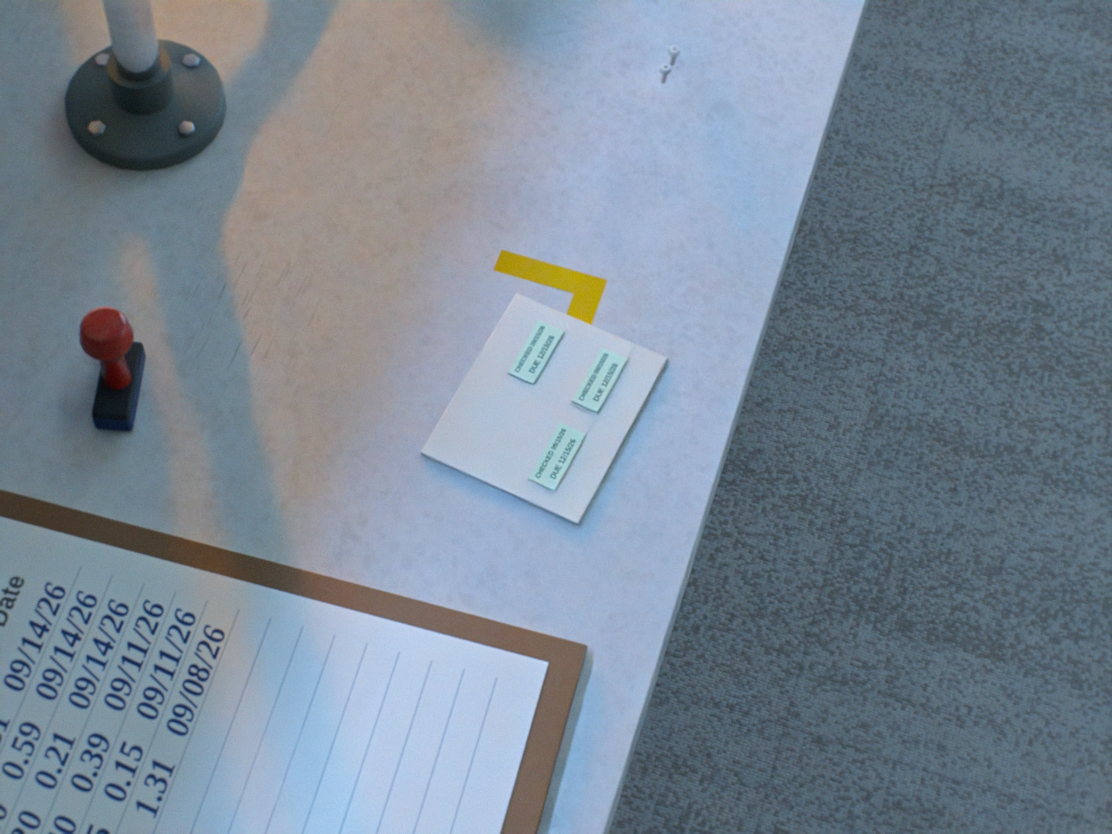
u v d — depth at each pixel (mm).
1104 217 1901
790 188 854
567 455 774
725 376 801
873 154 1925
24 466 761
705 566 1679
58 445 767
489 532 758
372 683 718
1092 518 1725
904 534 1706
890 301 1835
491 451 774
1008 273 1859
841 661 1640
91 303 802
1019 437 1765
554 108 869
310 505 760
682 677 1625
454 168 849
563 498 765
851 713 1616
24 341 791
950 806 1579
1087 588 1689
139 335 795
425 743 707
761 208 847
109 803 689
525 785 701
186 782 694
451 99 869
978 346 1814
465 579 747
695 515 767
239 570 739
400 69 876
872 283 1844
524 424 782
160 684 713
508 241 830
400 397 787
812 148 866
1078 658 1654
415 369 794
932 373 1795
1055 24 2029
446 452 773
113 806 688
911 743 1606
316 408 782
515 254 827
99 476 761
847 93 1964
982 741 1610
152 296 806
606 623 741
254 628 727
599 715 721
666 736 1597
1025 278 1857
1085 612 1677
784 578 1678
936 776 1592
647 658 734
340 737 706
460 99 869
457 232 831
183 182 837
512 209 839
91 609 727
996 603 1677
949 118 1955
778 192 852
